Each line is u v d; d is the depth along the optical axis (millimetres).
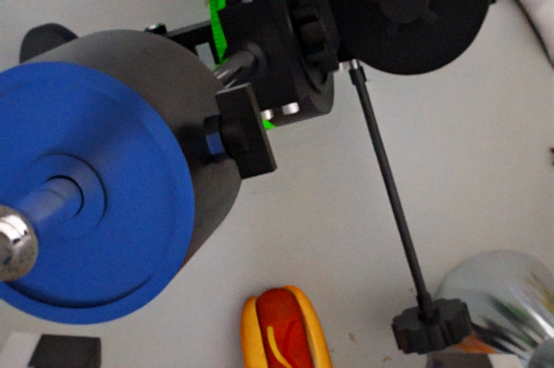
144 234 347
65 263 355
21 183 351
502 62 706
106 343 668
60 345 202
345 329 712
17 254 306
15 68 340
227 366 694
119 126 340
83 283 355
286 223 686
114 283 353
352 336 715
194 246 354
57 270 356
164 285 348
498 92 710
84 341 204
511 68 709
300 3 583
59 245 354
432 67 619
